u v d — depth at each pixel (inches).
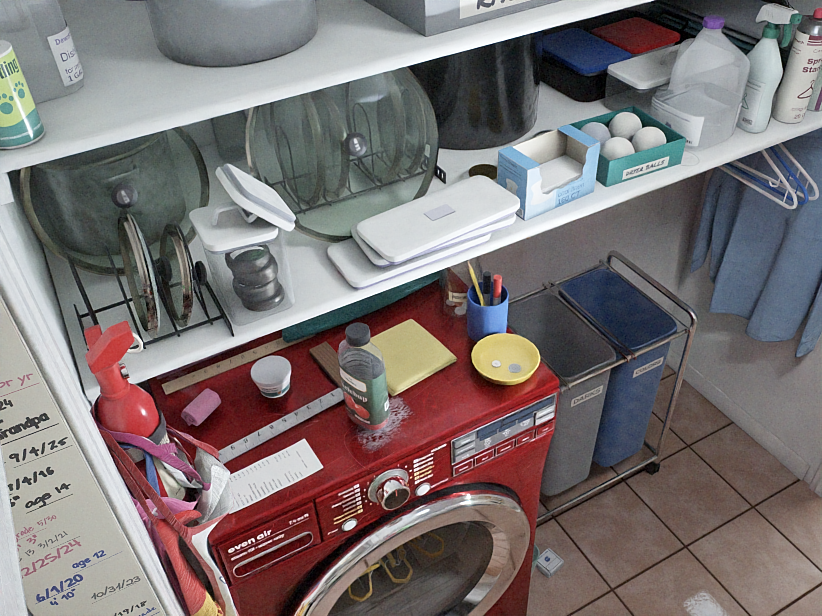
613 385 95.65
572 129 58.27
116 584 40.27
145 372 46.56
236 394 56.28
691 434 117.30
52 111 39.15
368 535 54.36
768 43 61.25
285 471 50.68
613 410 98.27
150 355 47.54
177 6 40.46
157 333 46.29
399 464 52.04
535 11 46.84
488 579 67.48
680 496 108.89
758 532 103.95
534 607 97.26
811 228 87.46
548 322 101.37
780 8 59.45
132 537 39.20
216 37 41.21
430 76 61.78
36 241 54.69
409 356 57.84
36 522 35.16
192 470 43.44
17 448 32.31
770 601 96.44
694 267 107.77
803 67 62.97
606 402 98.39
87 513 36.38
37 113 36.45
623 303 101.69
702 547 102.61
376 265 51.70
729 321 112.51
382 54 42.83
